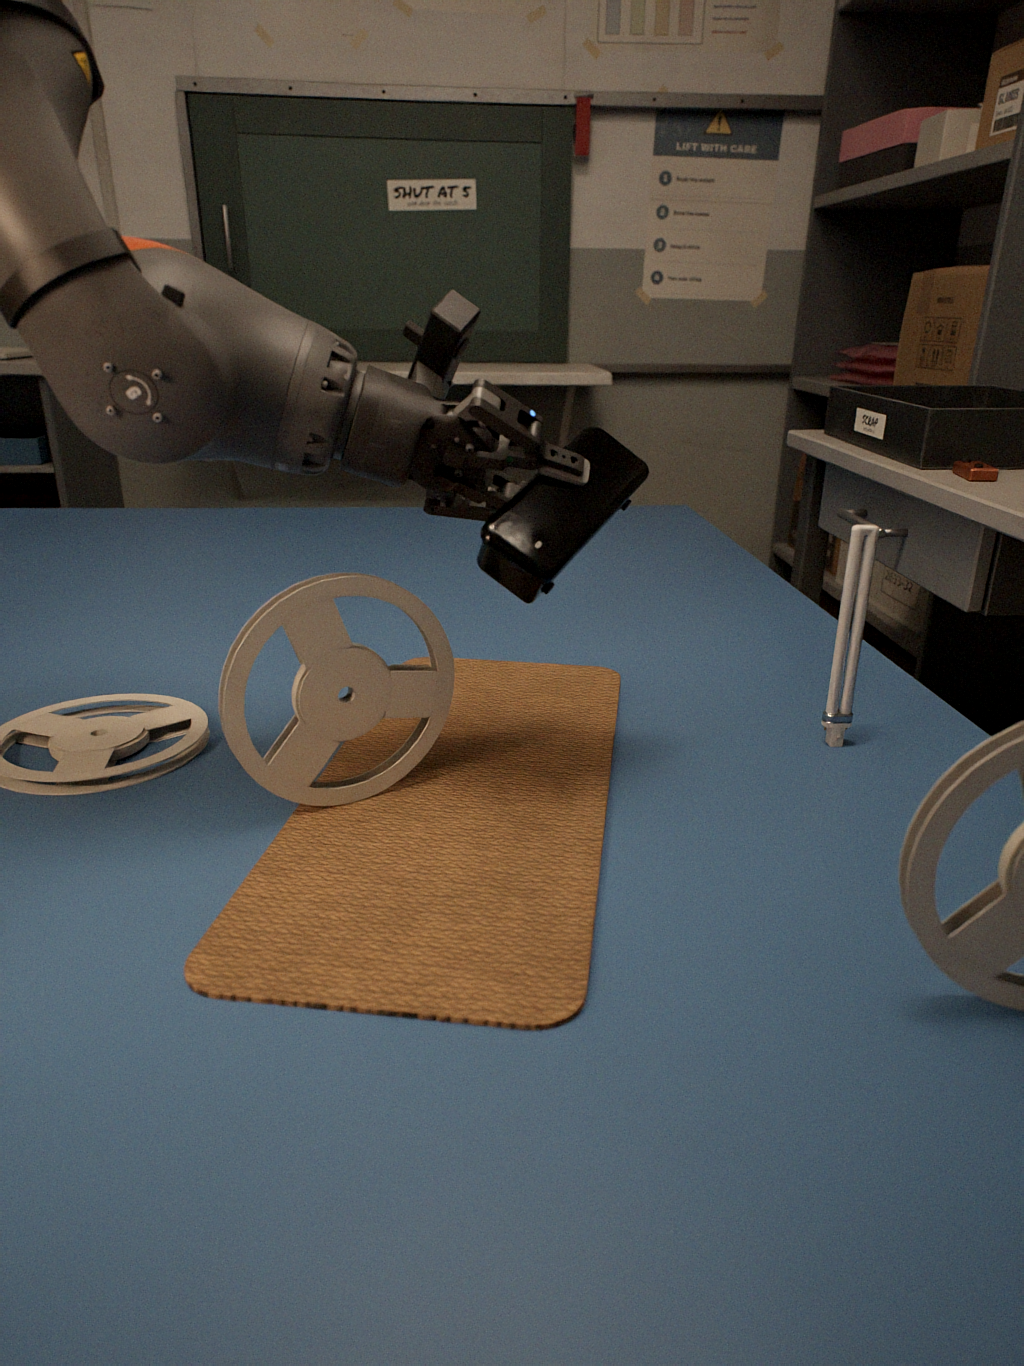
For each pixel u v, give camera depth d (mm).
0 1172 433
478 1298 380
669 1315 375
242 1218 411
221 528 1636
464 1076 486
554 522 682
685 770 806
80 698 937
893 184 1800
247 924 594
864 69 2092
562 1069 491
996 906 512
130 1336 367
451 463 687
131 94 2132
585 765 803
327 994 535
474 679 984
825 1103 473
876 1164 441
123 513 1736
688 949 582
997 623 1696
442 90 2143
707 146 2253
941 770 812
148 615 1183
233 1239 403
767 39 2186
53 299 545
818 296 2252
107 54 2103
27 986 547
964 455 1143
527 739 850
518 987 542
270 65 2131
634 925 604
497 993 537
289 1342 364
